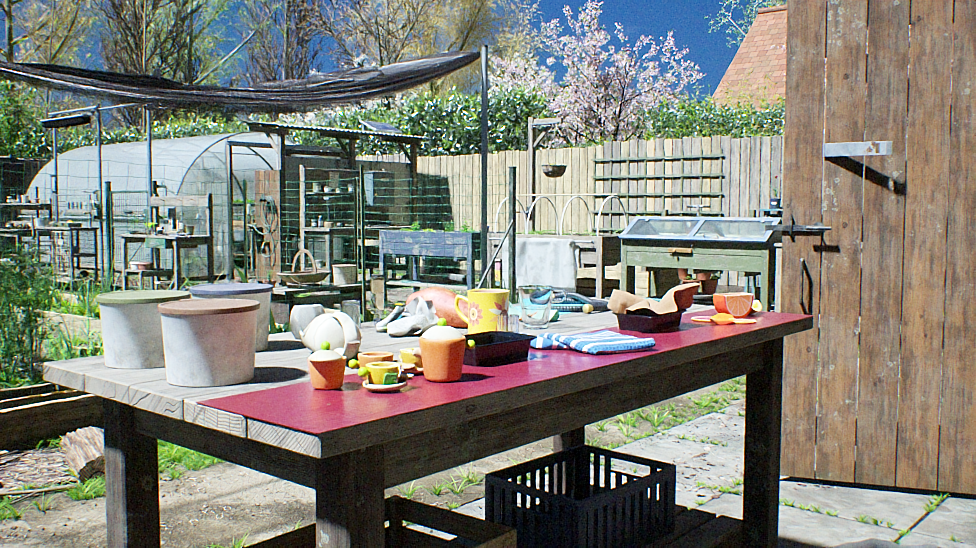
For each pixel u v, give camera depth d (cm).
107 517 162.9
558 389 146.9
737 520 235.9
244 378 140.4
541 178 1228.3
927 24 321.5
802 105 337.8
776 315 230.6
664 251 770.8
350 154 1223.4
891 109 327.3
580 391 163.5
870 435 336.6
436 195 1356.3
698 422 446.5
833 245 337.1
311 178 1142.4
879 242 331.5
